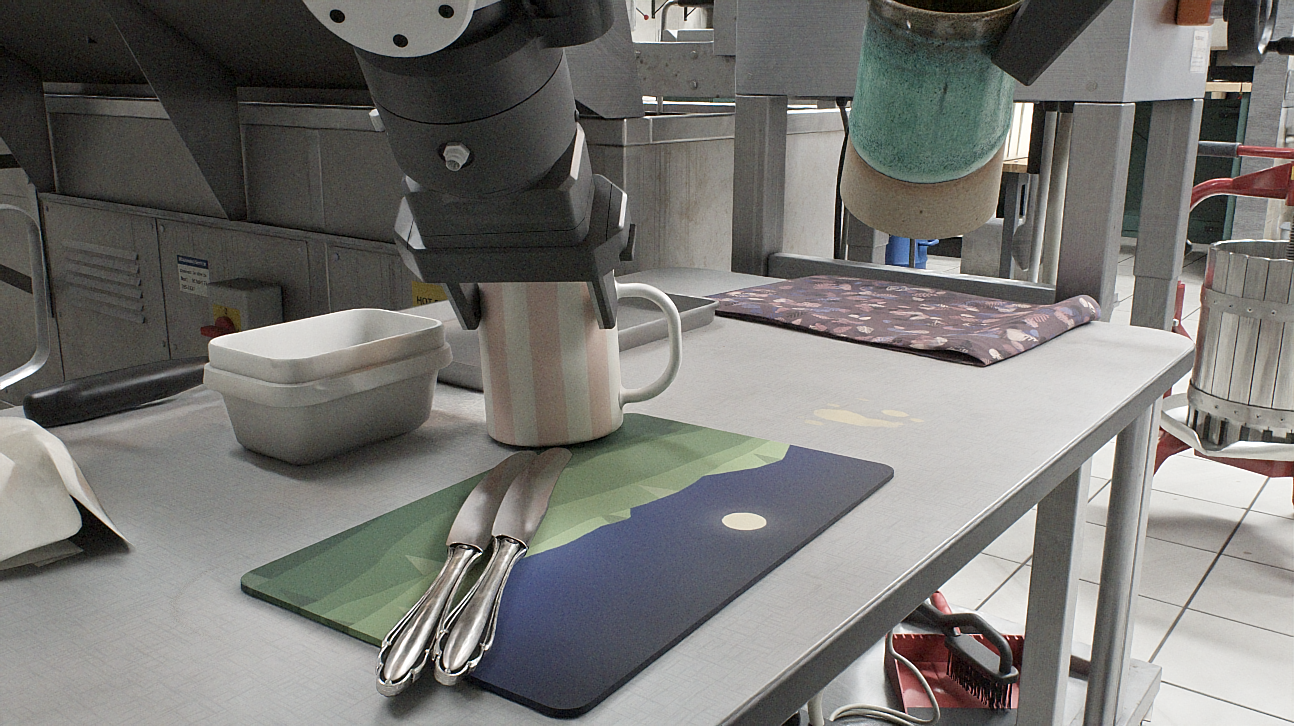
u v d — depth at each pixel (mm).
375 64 452
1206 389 2221
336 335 694
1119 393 767
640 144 1226
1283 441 2125
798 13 1189
